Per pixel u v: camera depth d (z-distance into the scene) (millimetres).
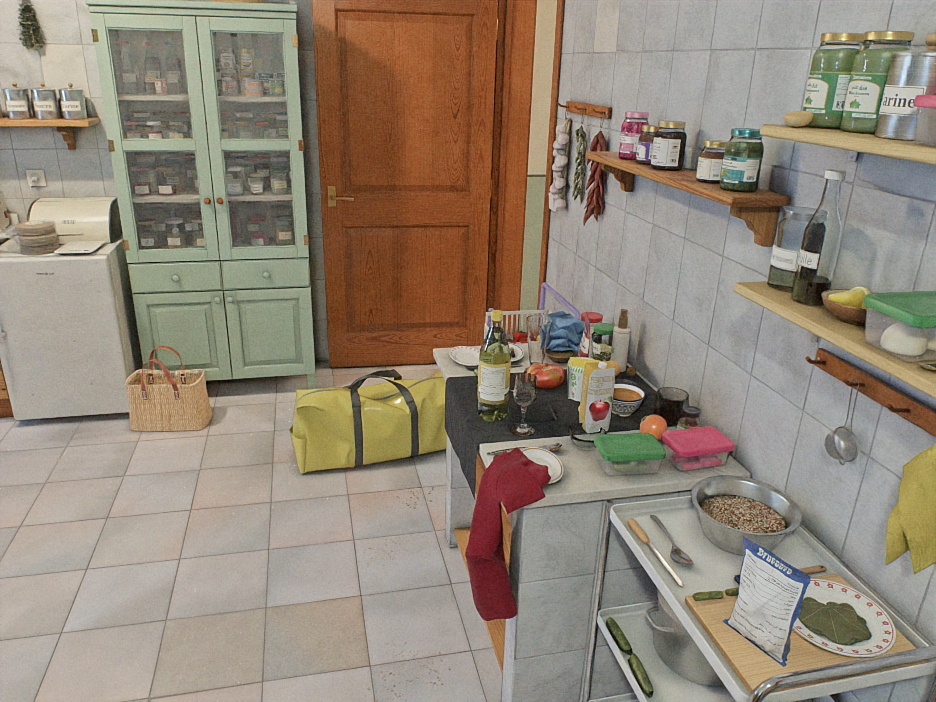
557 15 2863
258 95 3414
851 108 1231
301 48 3713
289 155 3788
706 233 1924
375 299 4156
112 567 2556
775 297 1406
